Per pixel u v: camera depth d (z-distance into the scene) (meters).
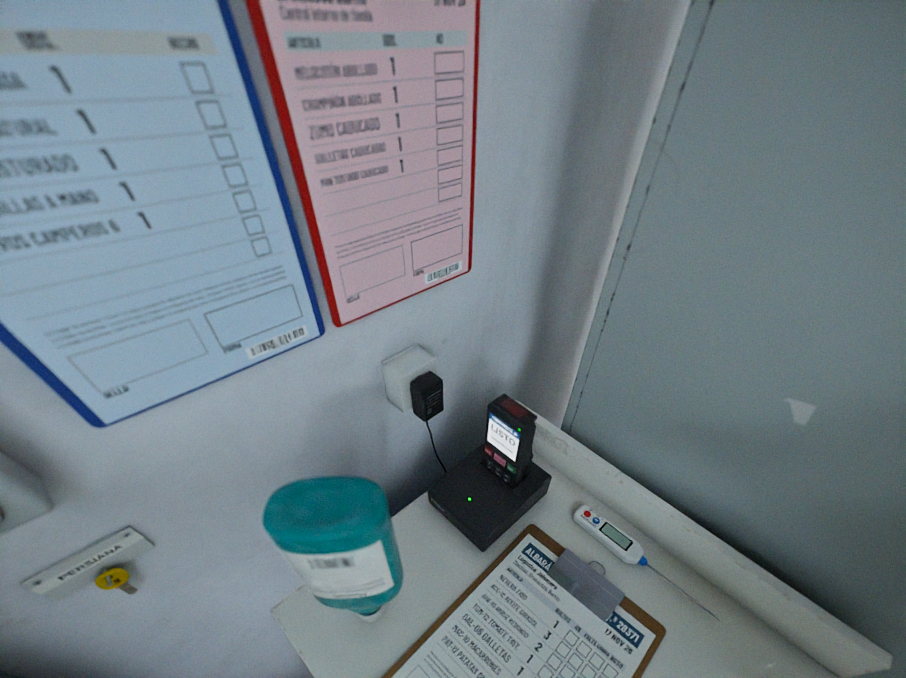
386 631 0.513
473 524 0.572
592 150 0.672
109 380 0.349
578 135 0.627
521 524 0.621
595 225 0.810
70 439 0.375
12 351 0.301
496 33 0.446
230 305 0.381
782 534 0.534
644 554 0.599
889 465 0.412
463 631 0.513
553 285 0.825
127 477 0.430
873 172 0.320
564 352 1.055
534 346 0.917
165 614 0.578
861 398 0.397
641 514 0.602
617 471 0.608
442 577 0.561
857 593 0.507
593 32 0.540
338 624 0.515
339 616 0.521
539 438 0.681
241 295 0.383
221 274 0.362
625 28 0.577
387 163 0.412
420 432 0.781
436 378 0.603
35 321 0.299
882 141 0.310
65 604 0.465
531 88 0.517
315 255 0.416
